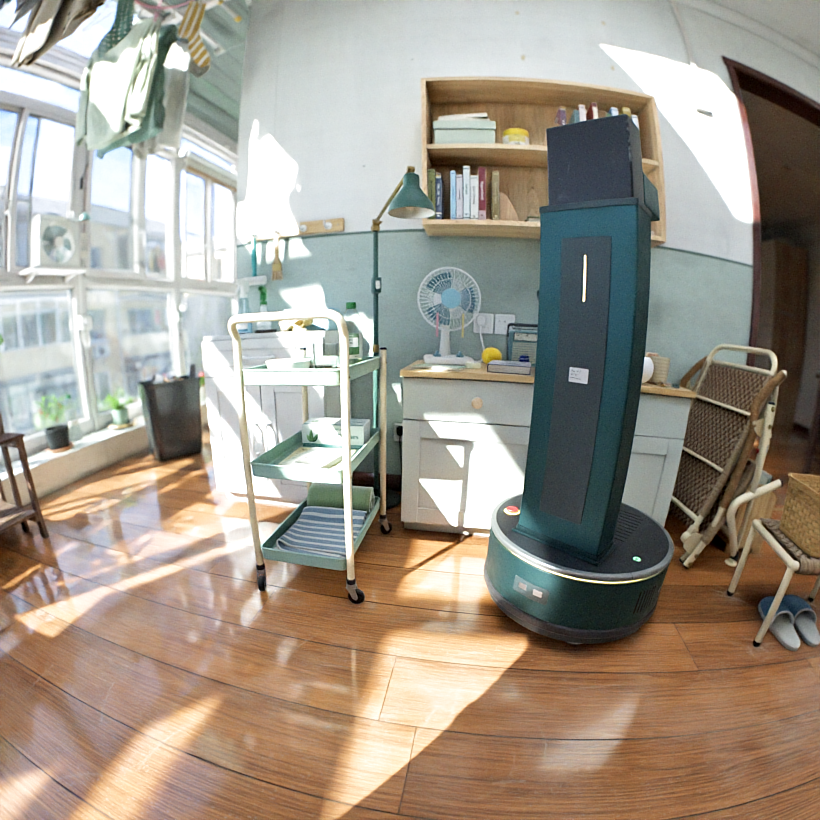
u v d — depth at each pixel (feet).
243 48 6.134
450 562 4.449
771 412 3.152
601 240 2.312
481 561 4.451
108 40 2.711
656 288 4.660
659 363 3.946
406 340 5.702
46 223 5.378
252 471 3.542
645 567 2.759
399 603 3.768
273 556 3.780
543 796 1.854
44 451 6.556
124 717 2.288
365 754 2.230
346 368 3.056
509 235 4.817
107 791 1.707
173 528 5.102
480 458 4.529
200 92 7.570
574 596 2.832
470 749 2.242
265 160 5.215
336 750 2.254
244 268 5.847
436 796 1.932
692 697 2.334
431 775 2.074
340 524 4.403
